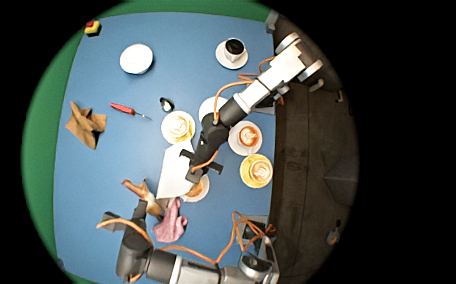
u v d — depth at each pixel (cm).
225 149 66.7
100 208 65.7
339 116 140.5
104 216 37.1
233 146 65.3
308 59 25.4
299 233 136.2
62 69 62.4
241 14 66.8
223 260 64.9
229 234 65.3
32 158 52.9
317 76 121.7
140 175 66.3
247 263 28.4
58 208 65.7
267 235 48.9
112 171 66.3
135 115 67.2
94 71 68.1
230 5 62.1
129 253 25.3
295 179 138.1
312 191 137.7
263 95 30.6
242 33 68.8
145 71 67.8
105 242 65.2
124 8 65.1
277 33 86.6
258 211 65.7
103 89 67.7
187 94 67.6
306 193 137.6
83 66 68.2
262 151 66.6
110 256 64.9
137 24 69.0
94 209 65.7
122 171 66.3
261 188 66.0
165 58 68.2
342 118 140.4
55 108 63.3
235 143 65.8
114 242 65.2
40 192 57.9
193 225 65.5
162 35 68.7
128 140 66.8
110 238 65.2
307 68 26.3
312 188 137.8
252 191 66.0
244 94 32.1
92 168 66.4
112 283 64.4
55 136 65.7
